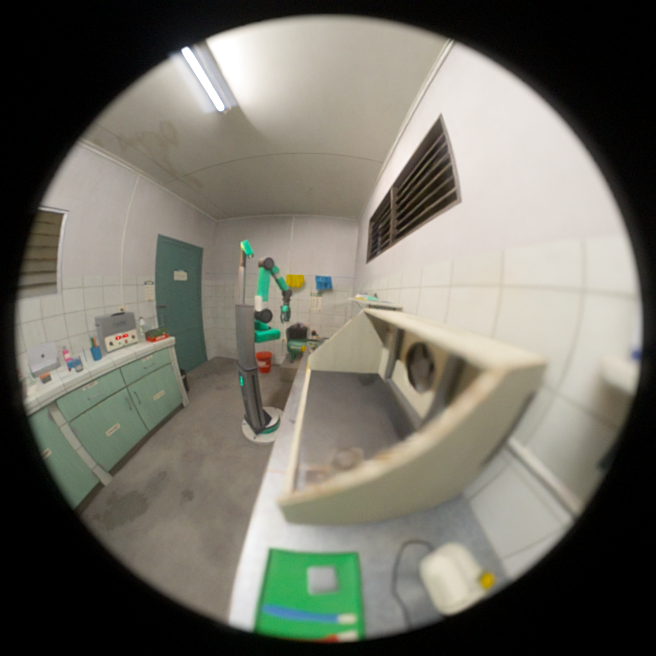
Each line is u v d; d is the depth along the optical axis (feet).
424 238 1.900
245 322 2.954
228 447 3.095
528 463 0.300
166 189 2.803
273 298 7.784
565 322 0.304
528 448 0.366
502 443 0.486
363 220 5.896
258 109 1.274
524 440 0.421
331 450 1.004
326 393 1.928
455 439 0.392
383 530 0.568
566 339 0.295
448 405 0.958
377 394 1.961
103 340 1.548
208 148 1.998
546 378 0.401
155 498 0.971
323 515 0.541
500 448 0.507
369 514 0.570
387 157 2.641
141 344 2.633
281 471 1.084
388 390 2.072
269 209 6.340
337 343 2.452
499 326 0.838
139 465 1.369
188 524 0.897
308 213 6.758
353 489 0.438
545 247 0.375
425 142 1.301
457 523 0.444
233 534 1.103
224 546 0.813
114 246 1.788
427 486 0.498
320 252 7.326
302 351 7.162
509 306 0.742
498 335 0.844
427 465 0.424
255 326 3.437
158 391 2.857
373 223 4.993
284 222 6.869
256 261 7.299
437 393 0.999
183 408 3.853
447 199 1.755
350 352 2.494
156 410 2.649
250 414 3.496
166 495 1.186
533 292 0.529
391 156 2.532
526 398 0.399
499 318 0.839
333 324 8.200
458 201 1.100
